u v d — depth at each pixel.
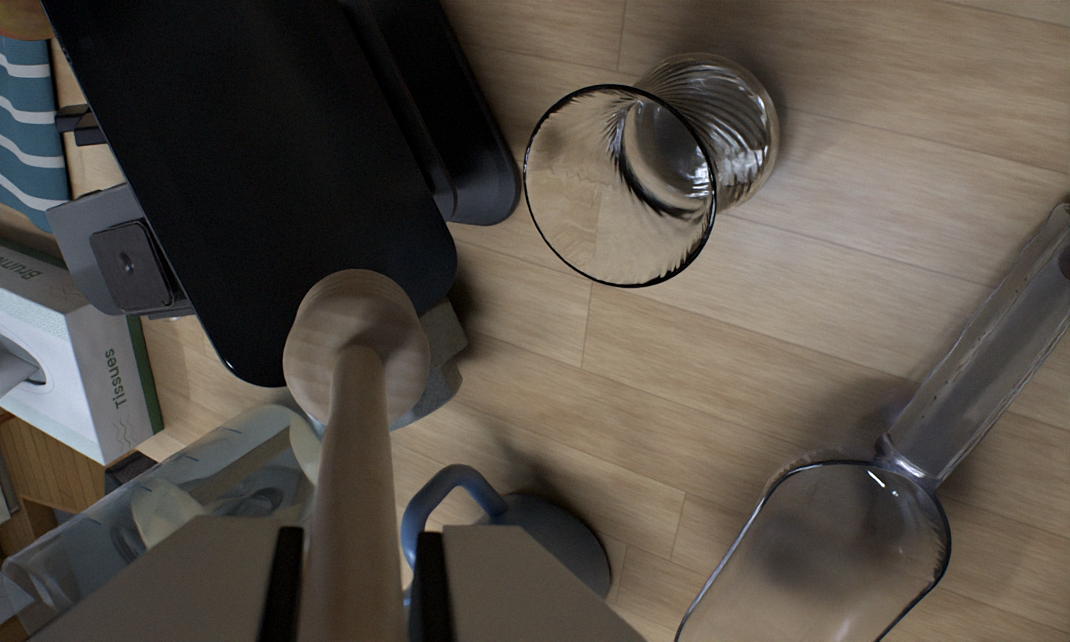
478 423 0.404
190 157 0.227
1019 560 0.294
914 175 0.263
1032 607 0.299
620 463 0.370
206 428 0.529
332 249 0.248
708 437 0.342
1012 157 0.246
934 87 0.249
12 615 2.756
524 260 0.352
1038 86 0.234
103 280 0.412
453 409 0.408
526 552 0.062
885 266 0.279
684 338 0.329
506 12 0.311
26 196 0.506
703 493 0.354
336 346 0.110
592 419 0.368
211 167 0.230
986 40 0.237
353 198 0.254
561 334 0.358
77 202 0.397
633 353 0.344
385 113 0.264
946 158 0.256
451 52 0.324
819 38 0.261
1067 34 0.225
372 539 0.054
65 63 0.458
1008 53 0.235
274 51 0.244
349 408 0.081
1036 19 0.228
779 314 0.305
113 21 0.218
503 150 0.331
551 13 0.303
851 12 0.253
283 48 0.246
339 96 0.255
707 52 0.281
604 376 0.356
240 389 0.492
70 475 2.342
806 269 0.294
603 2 0.291
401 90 0.307
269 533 0.059
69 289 0.497
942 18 0.241
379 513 0.058
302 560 0.061
